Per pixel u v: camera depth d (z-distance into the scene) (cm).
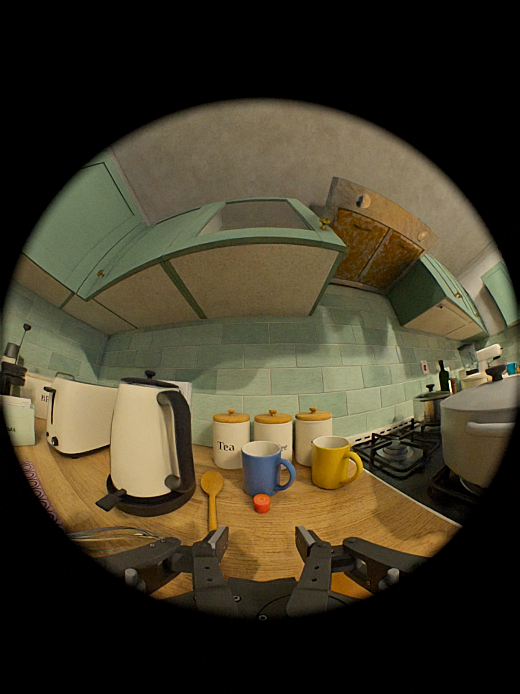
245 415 35.1
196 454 31.3
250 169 34.3
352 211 22.2
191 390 44.5
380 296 57.0
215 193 49.9
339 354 46.9
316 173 32.7
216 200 55.8
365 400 41.0
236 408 42.4
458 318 24.5
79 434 10.2
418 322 42.9
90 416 14.6
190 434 13.5
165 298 37.9
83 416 12.6
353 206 19.9
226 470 24.9
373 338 48.7
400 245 25.5
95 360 45.7
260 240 22.6
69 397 10.2
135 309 39.7
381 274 44.2
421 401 25.0
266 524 9.8
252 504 14.1
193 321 53.4
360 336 49.1
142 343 51.6
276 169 34.1
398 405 38.9
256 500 13.5
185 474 10.9
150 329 53.8
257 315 53.1
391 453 20.2
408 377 42.1
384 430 34.4
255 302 44.9
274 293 40.3
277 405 42.4
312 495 15.1
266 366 46.5
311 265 28.5
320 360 46.5
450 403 7.5
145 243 30.7
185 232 26.2
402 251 27.7
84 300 23.9
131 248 32.5
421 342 47.5
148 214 49.1
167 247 23.7
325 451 18.6
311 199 54.1
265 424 29.0
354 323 51.1
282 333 50.1
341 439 22.5
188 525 7.8
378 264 39.4
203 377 45.9
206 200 54.2
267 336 49.9
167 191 37.4
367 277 48.9
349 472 19.3
